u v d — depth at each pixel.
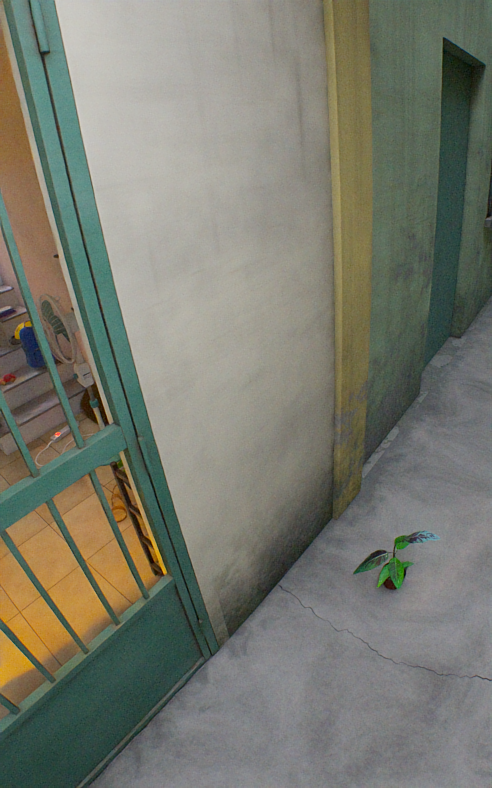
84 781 1.157
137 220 0.815
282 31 0.952
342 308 1.534
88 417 3.153
